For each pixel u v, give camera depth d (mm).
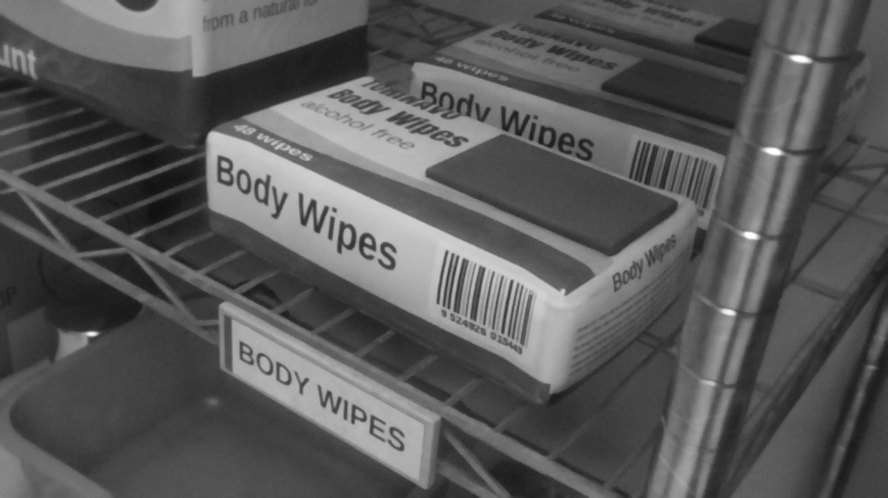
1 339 974
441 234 402
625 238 399
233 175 465
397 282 418
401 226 410
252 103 584
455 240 398
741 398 308
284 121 476
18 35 606
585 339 386
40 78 608
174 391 947
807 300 787
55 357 928
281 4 574
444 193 426
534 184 432
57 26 580
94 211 1014
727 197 281
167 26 531
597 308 385
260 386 448
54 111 931
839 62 256
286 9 579
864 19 256
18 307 977
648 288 415
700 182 506
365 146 460
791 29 253
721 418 310
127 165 1028
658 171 515
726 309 293
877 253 545
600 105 534
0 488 868
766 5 261
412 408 396
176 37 532
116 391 886
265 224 462
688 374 309
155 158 1220
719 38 646
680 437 319
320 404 427
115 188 529
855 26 251
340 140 463
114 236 487
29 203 524
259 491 889
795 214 277
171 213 1241
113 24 552
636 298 407
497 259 388
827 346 510
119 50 558
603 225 405
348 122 483
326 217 433
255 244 475
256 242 474
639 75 569
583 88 555
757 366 306
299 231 446
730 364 300
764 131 266
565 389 393
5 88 932
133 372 898
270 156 450
